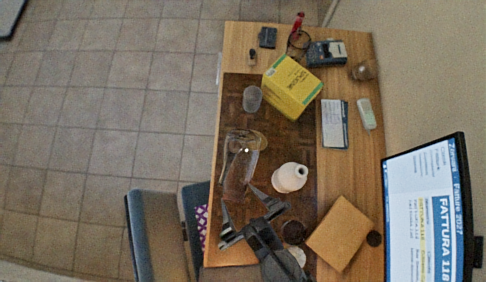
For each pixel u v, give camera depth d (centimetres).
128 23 201.7
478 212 51.9
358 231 84.5
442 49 67.4
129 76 188.4
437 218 50.0
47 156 172.0
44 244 155.8
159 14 203.8
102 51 194.7
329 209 91.6
